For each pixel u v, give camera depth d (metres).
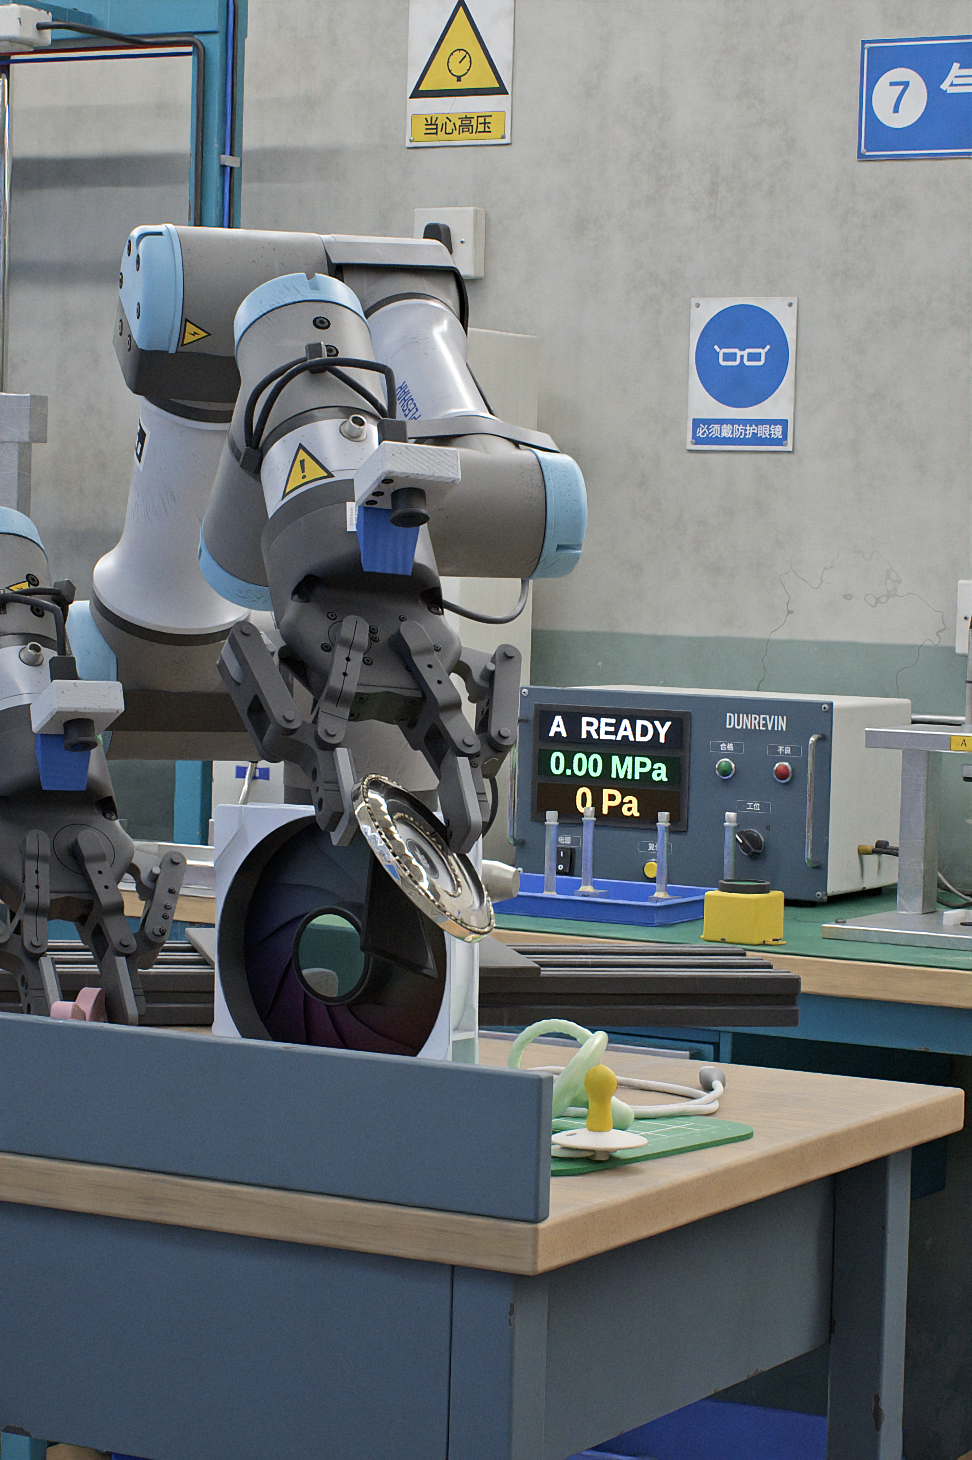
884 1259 1.818
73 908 1.771
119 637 1.983
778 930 3.610
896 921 3.696
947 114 4.163
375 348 1.874
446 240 4.441
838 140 4.235
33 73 4.802
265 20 4.620
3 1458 4.087
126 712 1.992
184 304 1.867
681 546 4.353
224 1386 1.547
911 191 4.192
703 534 4.338
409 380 1.834
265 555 1.603
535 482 1.748
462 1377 1.489
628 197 4.373
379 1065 1.480
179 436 1.920
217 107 4.383
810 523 4.269
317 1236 1.498
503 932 3.683
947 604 4.187
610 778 4.063
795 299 4.265
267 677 1.532
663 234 4.351
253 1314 1.539
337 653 1.548
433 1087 1.468
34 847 1.762
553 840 3.823
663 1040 3.644
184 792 4.437
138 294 1.874
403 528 1.567
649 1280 1.651
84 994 1.739
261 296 1.673
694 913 3.793
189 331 1.873
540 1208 1.449
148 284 1.863
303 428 1.619
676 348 4.348
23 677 1.812
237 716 2.013
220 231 1.894
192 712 2.004
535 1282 1.491
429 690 1.555
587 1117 1.583
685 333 4.341
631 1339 1.638
